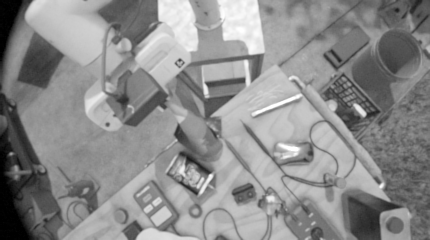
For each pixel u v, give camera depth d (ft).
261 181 1.942
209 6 2.173
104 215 1.906
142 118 0.969
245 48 2.506
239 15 2.560
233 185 1.939
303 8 5.182
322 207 1.907
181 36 2.532
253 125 2.006
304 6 5.189
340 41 4.949
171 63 1.212
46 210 4.176
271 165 1.959
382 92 4.903
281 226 1.890
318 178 1.941
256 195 1.926
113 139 4.810
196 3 2.088
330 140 1.983
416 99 4.853
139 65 1.109
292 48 5.051
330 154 1.956
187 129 1.569
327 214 1.899
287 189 1.931
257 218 1.901
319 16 5.153
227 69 4.146
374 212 1.373
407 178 4.558
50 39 0.790
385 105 4.863
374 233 1.369
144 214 1.908
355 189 1.924
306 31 5.103
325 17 5.149
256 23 2.545
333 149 1.973
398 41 4.160
